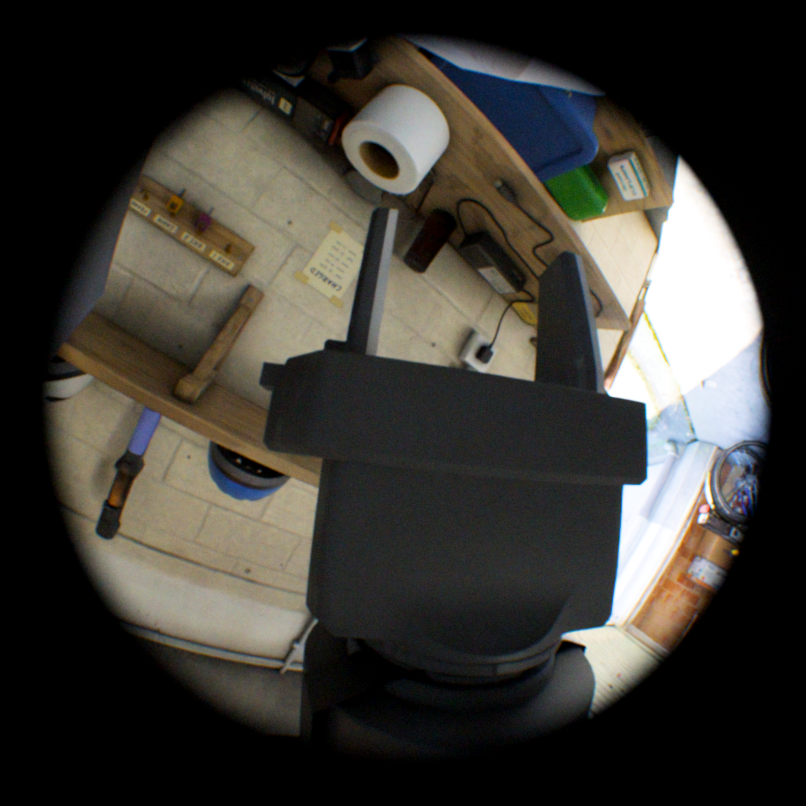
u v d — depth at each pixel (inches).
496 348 36.71
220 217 22.32
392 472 2.74
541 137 23.60
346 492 2.65
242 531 28.68
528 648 2.34
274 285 25.47
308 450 2.64
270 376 3.14
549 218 20.41
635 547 114.44
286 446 2.83
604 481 2.96
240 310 23.54
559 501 2.90
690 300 54.49
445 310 32.82
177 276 21.99
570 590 2.73
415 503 2.72
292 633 33.57
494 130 16.51
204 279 22.98
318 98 18.05
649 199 28.60
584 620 2.69
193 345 23.73
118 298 20.26
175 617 27.05
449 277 32.18
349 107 19.39
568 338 3.97
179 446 24.76
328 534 2.59
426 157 17.53
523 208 21.01
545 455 2.87
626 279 45.49
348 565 2.53
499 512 2.80
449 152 19.61
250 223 23.44
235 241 22.80
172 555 26.02
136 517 23.98
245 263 24.07
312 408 2.68
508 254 27.39
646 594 93.34
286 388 3.02
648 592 93.17
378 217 3.90
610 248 42.35
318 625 3.55
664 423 114.01
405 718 2.06
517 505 2.84
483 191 21.65
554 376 3.94
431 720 2.06
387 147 16.77
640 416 3.12
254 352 26.00
